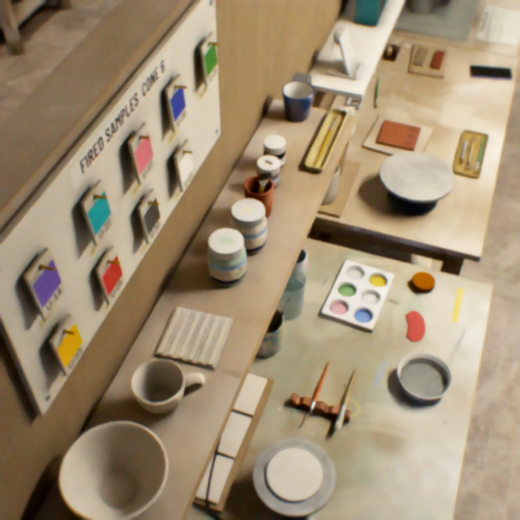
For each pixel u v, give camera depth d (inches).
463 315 76.24
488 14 119.42
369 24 87.55
